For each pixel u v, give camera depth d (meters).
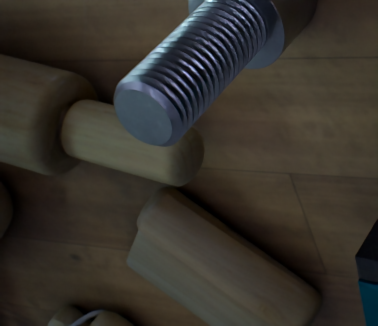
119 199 0.376
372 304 0.278
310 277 0.350
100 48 0.332
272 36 0.266
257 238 0.351
